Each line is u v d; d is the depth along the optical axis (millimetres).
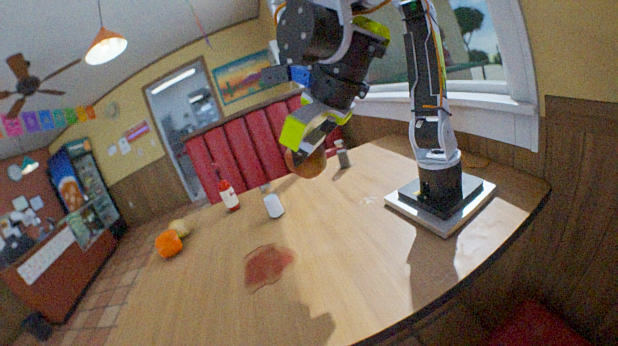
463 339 614
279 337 271
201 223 740
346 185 651
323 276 366
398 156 708
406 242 366
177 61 2985
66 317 1204
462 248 295
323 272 375
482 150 504
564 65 181
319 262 402
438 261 298
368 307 277
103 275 2064
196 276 463
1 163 1384
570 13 127
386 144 845
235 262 478
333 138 1456
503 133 400
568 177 240
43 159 2400
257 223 618
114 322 1219
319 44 181
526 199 297
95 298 1584
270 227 576
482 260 254
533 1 176
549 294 295
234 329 301
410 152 703
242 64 3240
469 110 491
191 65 3090
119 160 3168
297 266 410
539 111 278
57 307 1134
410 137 382
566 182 247
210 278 445
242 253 504
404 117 829
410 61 361
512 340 259
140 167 3308
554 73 209
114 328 1145
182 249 605
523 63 266
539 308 273
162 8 1604
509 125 373
